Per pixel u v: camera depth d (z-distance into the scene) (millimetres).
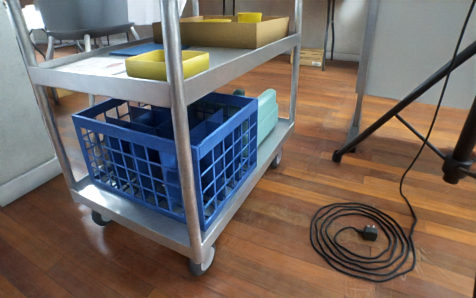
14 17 517
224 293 623
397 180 990
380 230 776
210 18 1059
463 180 968
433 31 1038
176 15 349
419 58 1103
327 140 1291
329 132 1365
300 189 972
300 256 713
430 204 861
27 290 621
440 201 871
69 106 1811
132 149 606
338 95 1865
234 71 532
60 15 1016
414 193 917
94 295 614
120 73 535
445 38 1028
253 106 721
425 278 625
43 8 1047
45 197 945
